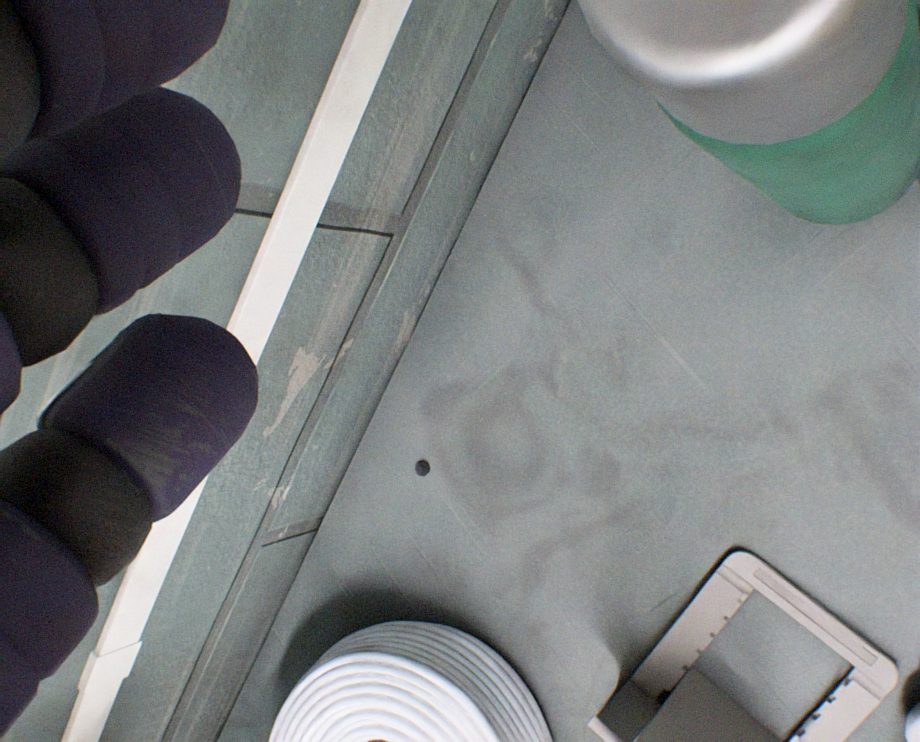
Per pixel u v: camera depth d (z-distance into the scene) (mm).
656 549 464
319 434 506
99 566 71
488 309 502
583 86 471
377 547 544
